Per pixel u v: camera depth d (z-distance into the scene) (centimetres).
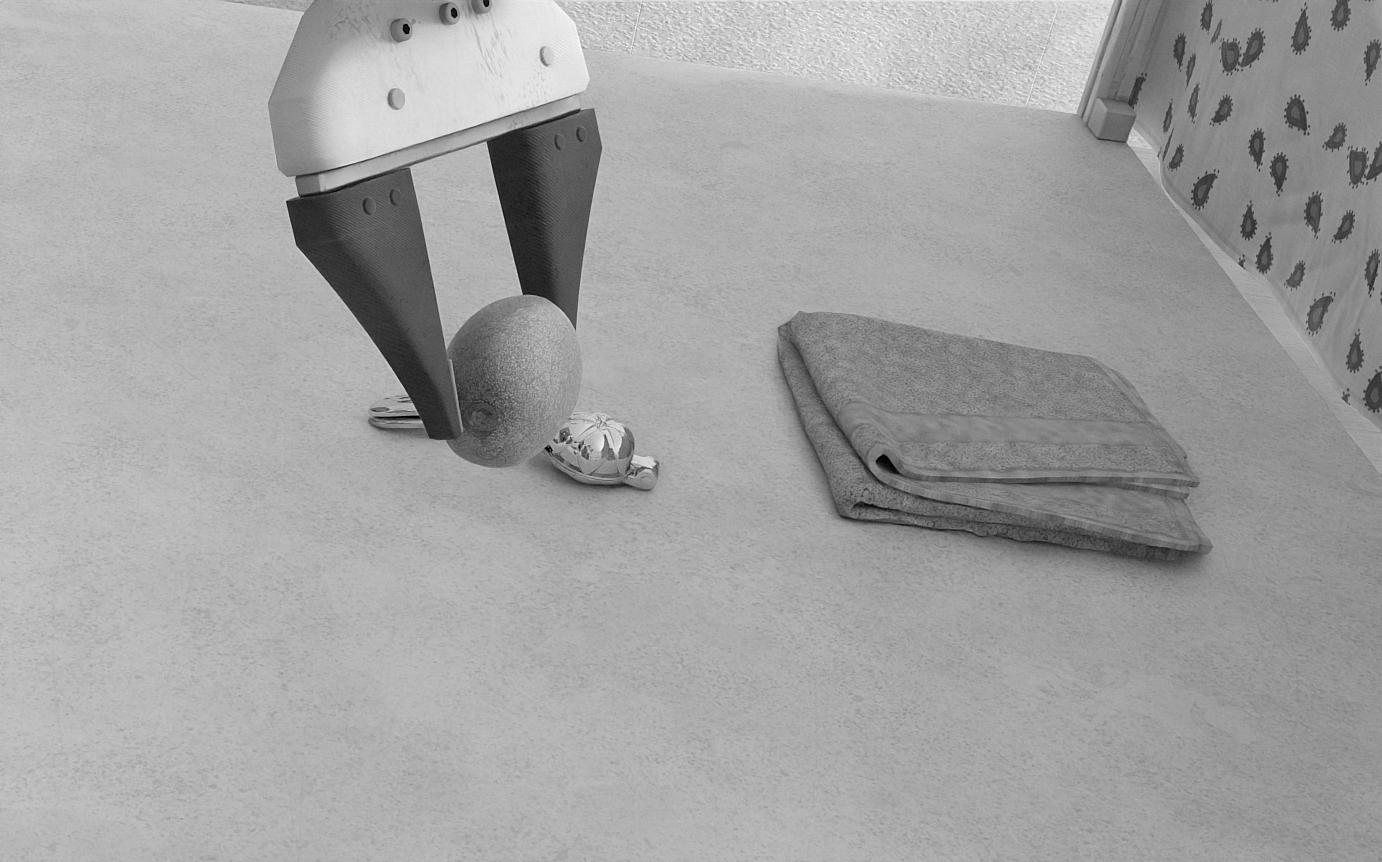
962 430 131.5
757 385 139.9
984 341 142.1
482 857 97.5
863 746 108.3
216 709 104.1
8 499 117.3
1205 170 172.7
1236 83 169.1
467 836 98.6
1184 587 125.4
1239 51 169.0
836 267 157.2
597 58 188.0
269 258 146.4
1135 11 183.9
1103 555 127.3
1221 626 122.3
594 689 109.5
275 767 101.0
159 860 94.6
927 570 123.3
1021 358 140.9
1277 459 140.5
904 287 155.7
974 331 151.0
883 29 285.3
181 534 116.6
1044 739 110.8
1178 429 142.3
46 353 131.4
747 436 133.9
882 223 165.2
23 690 103.4
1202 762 110.9
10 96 164.2
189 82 171.2
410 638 111.1
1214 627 122.1
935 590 121.6
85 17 180.4
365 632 111.1
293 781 100.3
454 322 141.9
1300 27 160.9
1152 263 165.3
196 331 136.3
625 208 161.3
